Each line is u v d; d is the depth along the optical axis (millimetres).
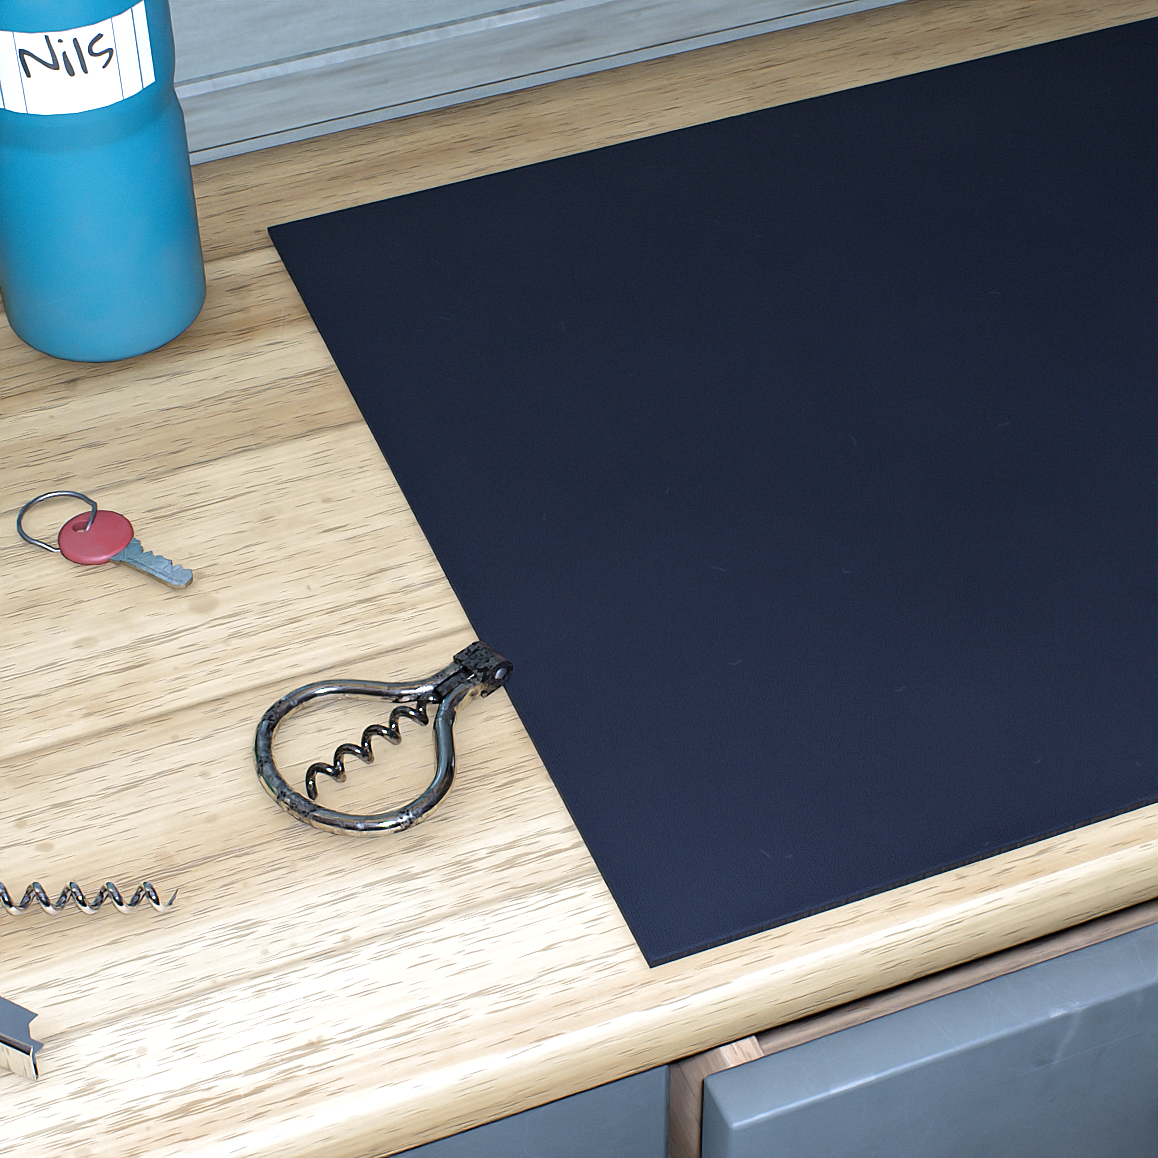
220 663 815
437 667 813
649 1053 730
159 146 875
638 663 809
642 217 971
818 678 804
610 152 1001
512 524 854
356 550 850
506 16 1012
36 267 890
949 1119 769
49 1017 720
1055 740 784
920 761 779
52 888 752
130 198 875
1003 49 1054
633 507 859
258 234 971
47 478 877
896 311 930
